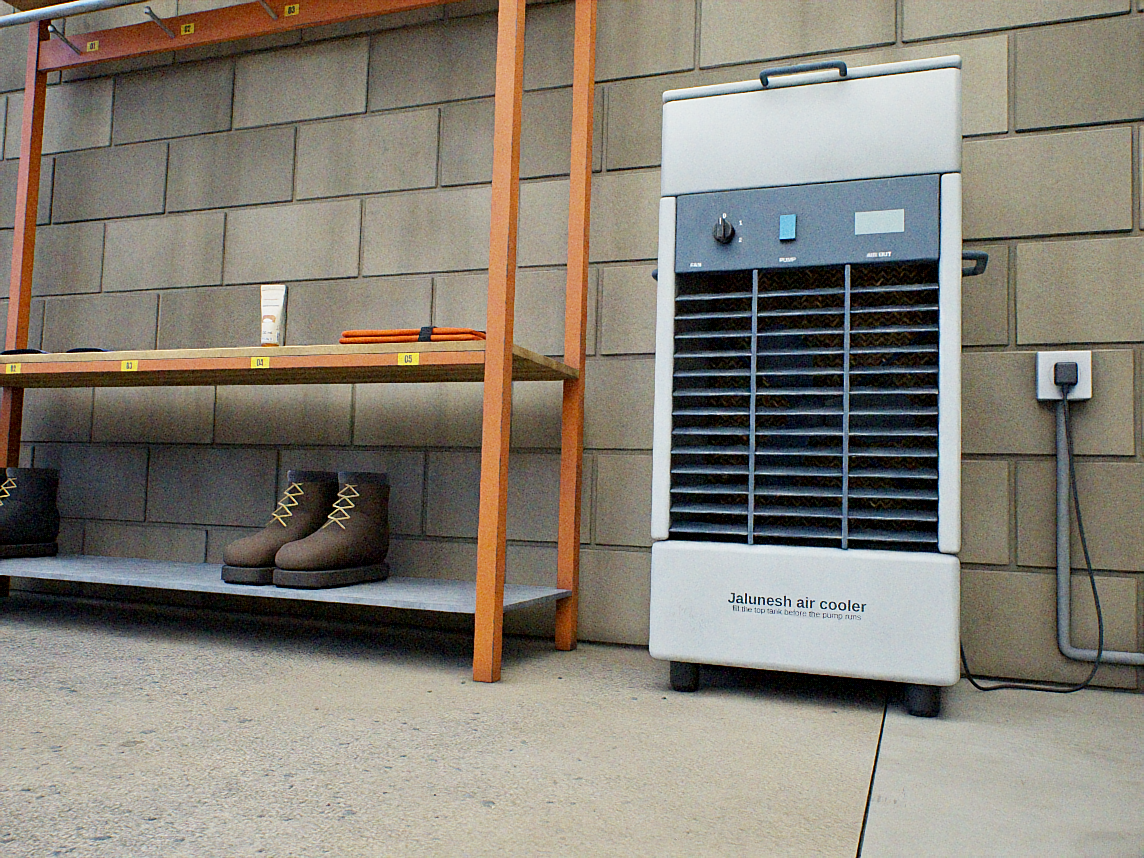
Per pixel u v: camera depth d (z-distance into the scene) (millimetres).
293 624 2108
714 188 1518
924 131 1411
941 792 1015
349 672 1575
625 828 872
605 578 1959
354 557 1817
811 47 1894
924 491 1394
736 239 1499
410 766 1047
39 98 2521
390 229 2210
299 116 2326
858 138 1444
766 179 1489
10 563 2056
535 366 1745
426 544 2111
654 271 1650
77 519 2485
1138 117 1679
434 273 2165
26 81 2519
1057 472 1666
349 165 2264
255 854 782
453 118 2172
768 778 1046
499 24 1611
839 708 1418
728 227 1484
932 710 1374
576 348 1908
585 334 1934
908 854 830
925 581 1362
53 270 2579
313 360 1691
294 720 1237
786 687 1567
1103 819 942
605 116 2047
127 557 2409
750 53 1937
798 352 1455
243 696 1369
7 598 2402
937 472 1386
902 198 1415
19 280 2471
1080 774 1102
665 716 1329
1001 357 1728
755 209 1492
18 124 2669
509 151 1585
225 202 2387
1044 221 1720
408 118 2216
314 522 1924
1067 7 1734
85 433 2492
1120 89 1693
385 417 2173
